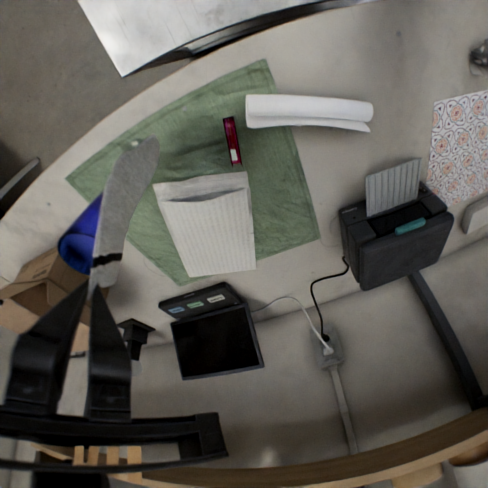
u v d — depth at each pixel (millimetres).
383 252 352
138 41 229
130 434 74
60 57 704
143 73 862
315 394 572
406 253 364
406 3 174
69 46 682
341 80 263
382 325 613
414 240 339
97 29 203
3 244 399
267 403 606
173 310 621
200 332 629
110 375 85
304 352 665
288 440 514
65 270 407
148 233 436
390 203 370
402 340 559
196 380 737
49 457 441
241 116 295
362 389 528
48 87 787
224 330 609
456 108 281
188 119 290
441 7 167
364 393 519
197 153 330
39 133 942
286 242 497
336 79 262
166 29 225
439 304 564
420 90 266
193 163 342
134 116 274
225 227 431
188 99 269
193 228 422
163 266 514
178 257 497
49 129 944
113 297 596
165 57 370
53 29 601
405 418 430
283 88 271
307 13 645
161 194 371
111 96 909
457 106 278
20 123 866
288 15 646
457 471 215
